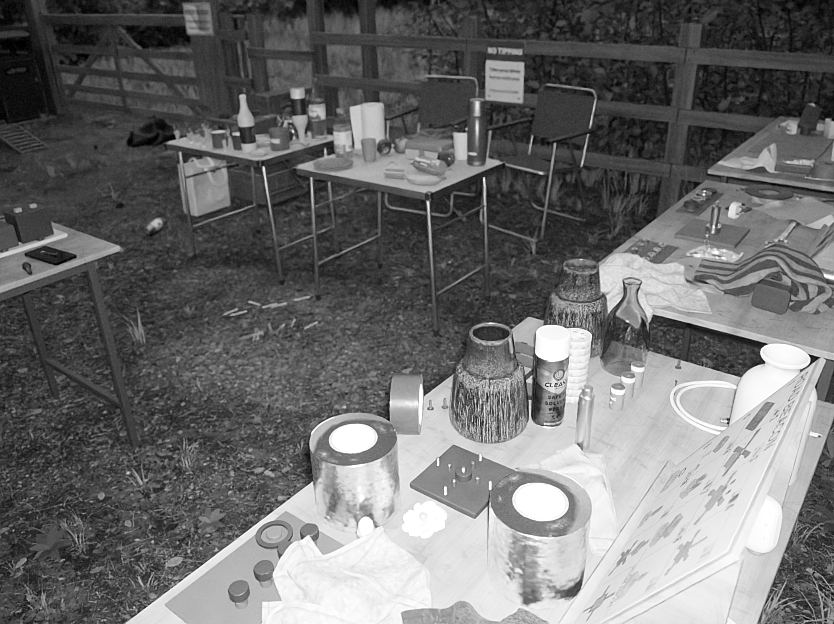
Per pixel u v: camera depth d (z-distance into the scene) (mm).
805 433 1084
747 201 2448
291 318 3400
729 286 1711
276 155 3495
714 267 1833
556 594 921
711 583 720
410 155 3330
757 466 787
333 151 6205
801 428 947
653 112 4283
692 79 4107
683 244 2098
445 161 3140
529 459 1215
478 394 1207
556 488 955
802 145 3123
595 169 5045
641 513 1056
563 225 4499
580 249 4118
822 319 1643
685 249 2061
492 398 1203
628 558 922
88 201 5302
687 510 878
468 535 1058
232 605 947
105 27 14055
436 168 3024
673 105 4230
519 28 5189
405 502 1127
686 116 4172
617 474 1172
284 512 1108
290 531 1051
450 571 995
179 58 6985
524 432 1285
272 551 1034
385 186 2971
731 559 643
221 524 2152
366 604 915
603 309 1467
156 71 7335
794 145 3126
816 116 3298
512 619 888
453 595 957
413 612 878
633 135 5285
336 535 1066
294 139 3800
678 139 4289
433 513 1073
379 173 3132
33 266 2095
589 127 4212
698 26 3978
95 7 13531
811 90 4496
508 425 1226
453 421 1268
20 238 2235
